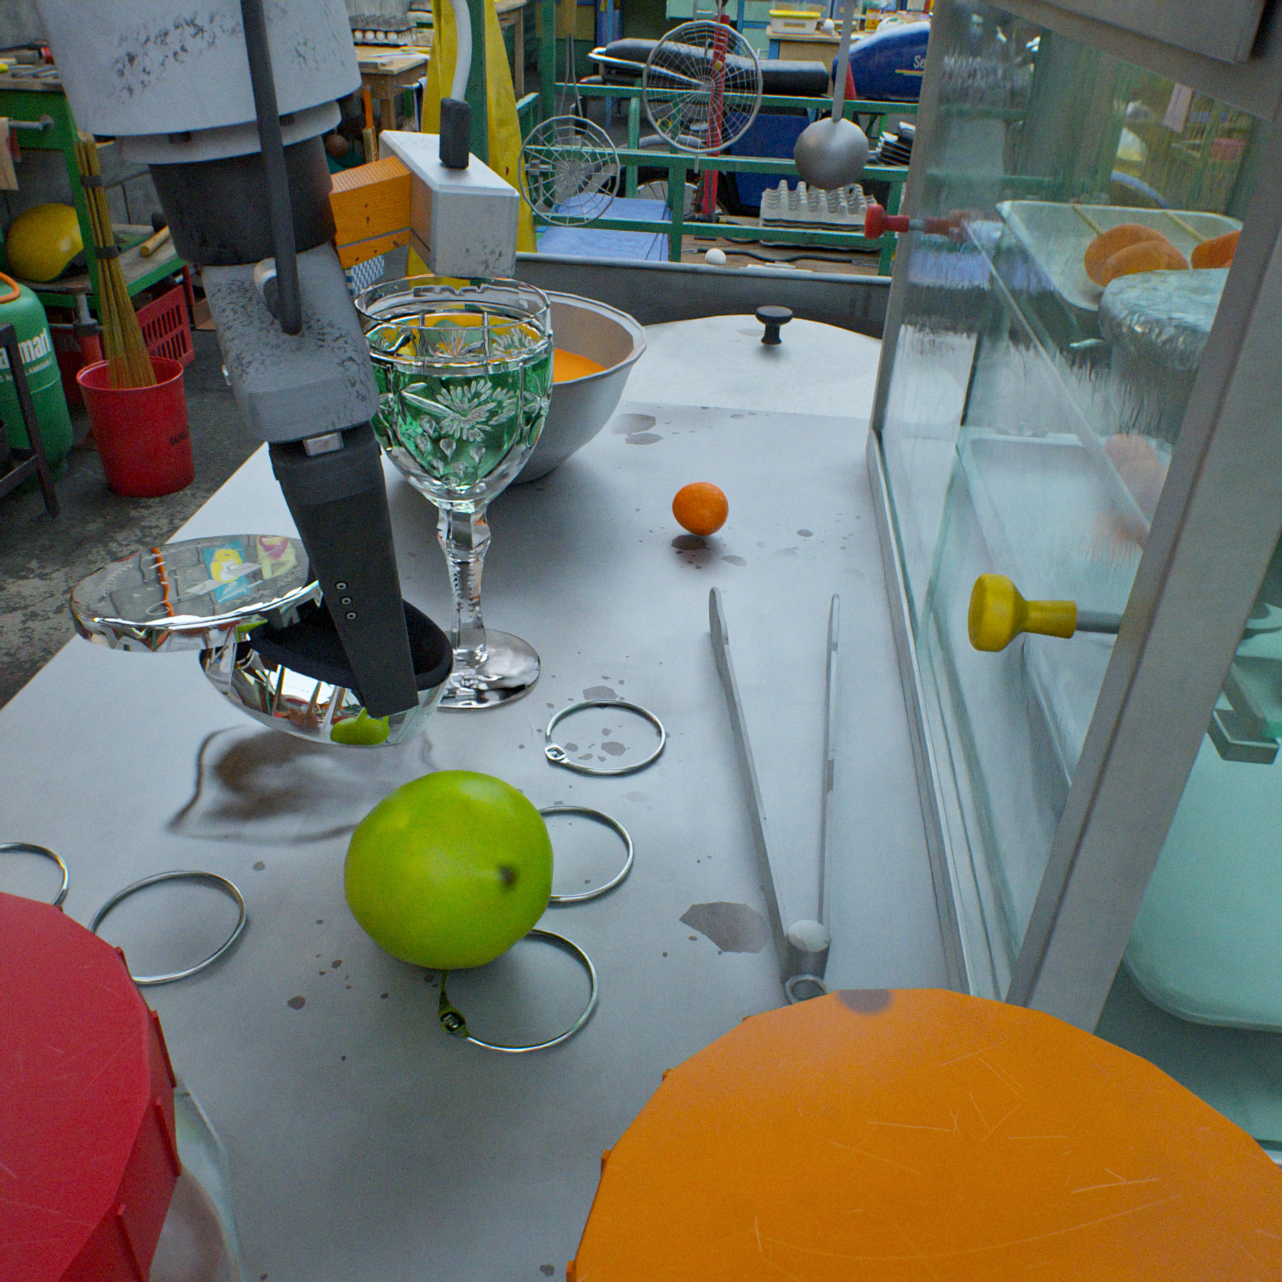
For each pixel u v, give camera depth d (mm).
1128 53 291
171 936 402
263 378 300
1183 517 230
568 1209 323
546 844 379
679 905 424
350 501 320
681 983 393
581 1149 339
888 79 3177
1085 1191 153
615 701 528
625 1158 155
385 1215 320
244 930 405
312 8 300
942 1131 160
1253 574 234
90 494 2622
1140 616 248
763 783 486
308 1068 359
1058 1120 162
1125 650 255
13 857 431
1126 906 284
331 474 313
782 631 590
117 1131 155
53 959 179
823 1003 178
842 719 527
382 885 357
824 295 1229
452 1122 345
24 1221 144
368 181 344
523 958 400
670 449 784
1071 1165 156
